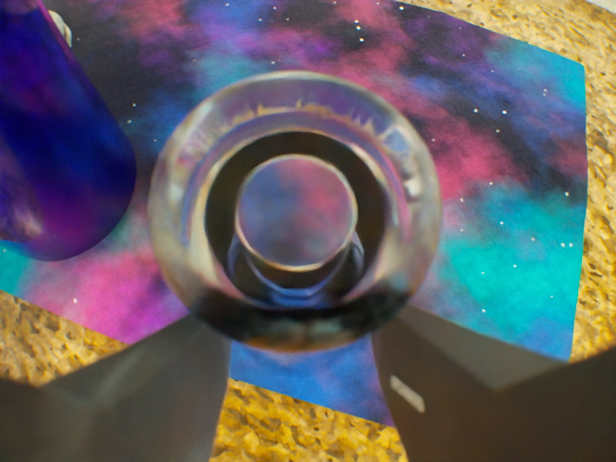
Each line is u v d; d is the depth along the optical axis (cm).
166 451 6.2
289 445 21.1
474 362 6.0
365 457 21.1
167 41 27.3
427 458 7.2
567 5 31.1
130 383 5.6
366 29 28.5
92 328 21.9
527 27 30.0
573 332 23.4
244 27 28.1
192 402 7.4
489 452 5.2
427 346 7.0
